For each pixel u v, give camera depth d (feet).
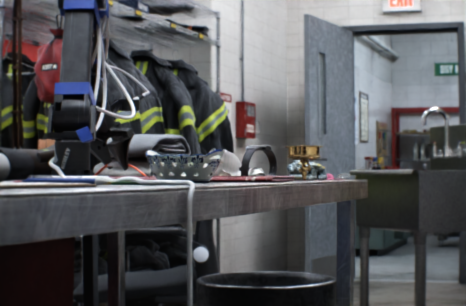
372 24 24.958
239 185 4.321
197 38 20.257
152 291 11.943
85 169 4.945
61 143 4.914
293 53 25.677
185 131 16.524
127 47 20.490
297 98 25.609
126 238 11.776
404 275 26.255
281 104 25.163
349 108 24.682
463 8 24.139
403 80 44.483
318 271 22.544
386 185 13.072
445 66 43.805
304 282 8.808
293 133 25.614
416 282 12.336
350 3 25.175
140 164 6.919
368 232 13.732
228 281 8.826
